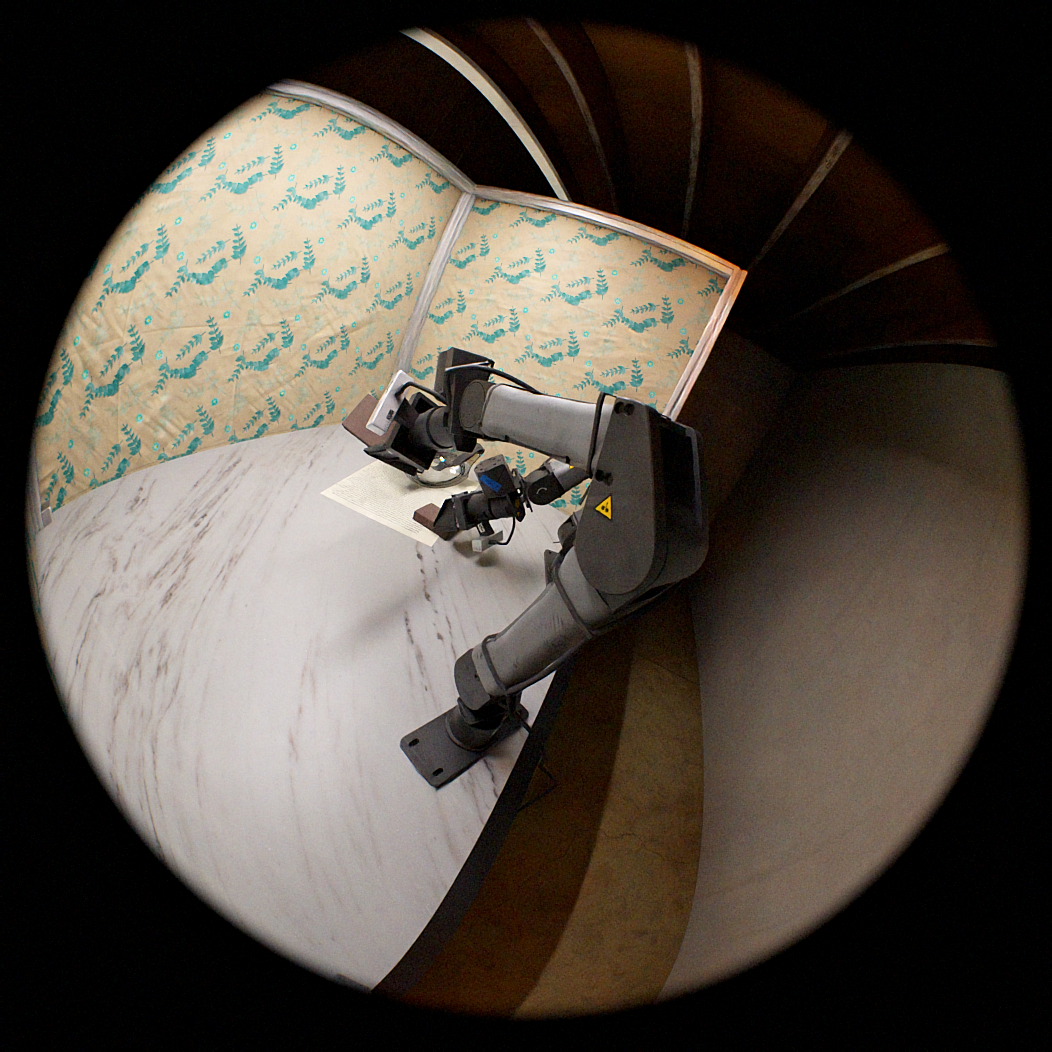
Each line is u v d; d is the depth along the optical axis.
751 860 0.667
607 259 0.882
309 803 0.258
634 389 0.991
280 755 0.287
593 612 0.240
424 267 1.006
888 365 1.160
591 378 1.023
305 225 0.551
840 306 1.362
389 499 0.835
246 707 0.309
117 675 0.200
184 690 0.269
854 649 0.898
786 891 0.402
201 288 0.420
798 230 0.997
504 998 0.247
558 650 0.286
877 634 0.813
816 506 1.594
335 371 0.947
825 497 1.534
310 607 0.484
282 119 0.232
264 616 0.428
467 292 1.053
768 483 2.358
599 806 1.059
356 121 0.398
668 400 0.967
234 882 0.110
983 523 0.405
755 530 2.244
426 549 0.735
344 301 0.819
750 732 1.212
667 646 2.115
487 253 0.985
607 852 0.888
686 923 0.593
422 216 0.840
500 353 1.089
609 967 0.415
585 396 1.047
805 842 0.531
